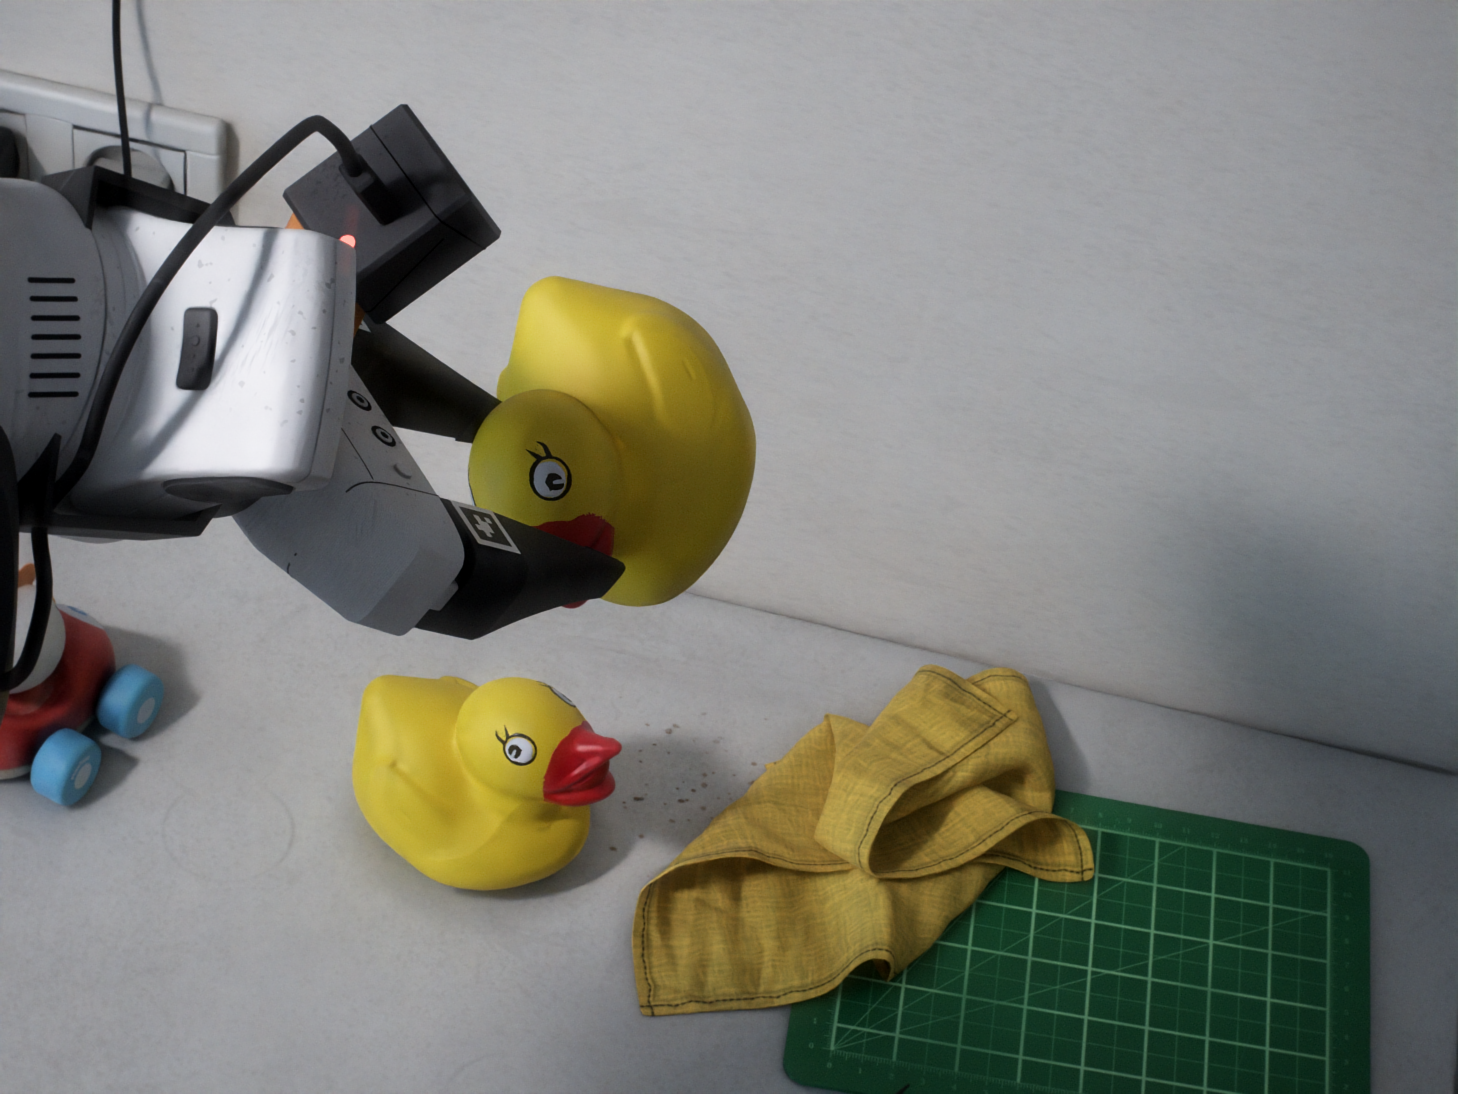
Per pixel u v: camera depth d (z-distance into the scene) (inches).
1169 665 54.42
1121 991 50.16
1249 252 47.78
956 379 50.89
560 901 50.30
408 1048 47.95
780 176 48.75
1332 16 44.48
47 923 48.77
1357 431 49.79
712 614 55.15
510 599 34.28
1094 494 51.99
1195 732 54.49
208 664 52.97
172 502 30.98
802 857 50.88
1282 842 52.78
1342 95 45.39
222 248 30.31
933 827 51.59
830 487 53.20
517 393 38.95
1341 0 44.26
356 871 50.24
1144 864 52.10
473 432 38.22
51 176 30.87
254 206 51.56
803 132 48.05
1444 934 51.90
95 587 53.89
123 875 49.62
